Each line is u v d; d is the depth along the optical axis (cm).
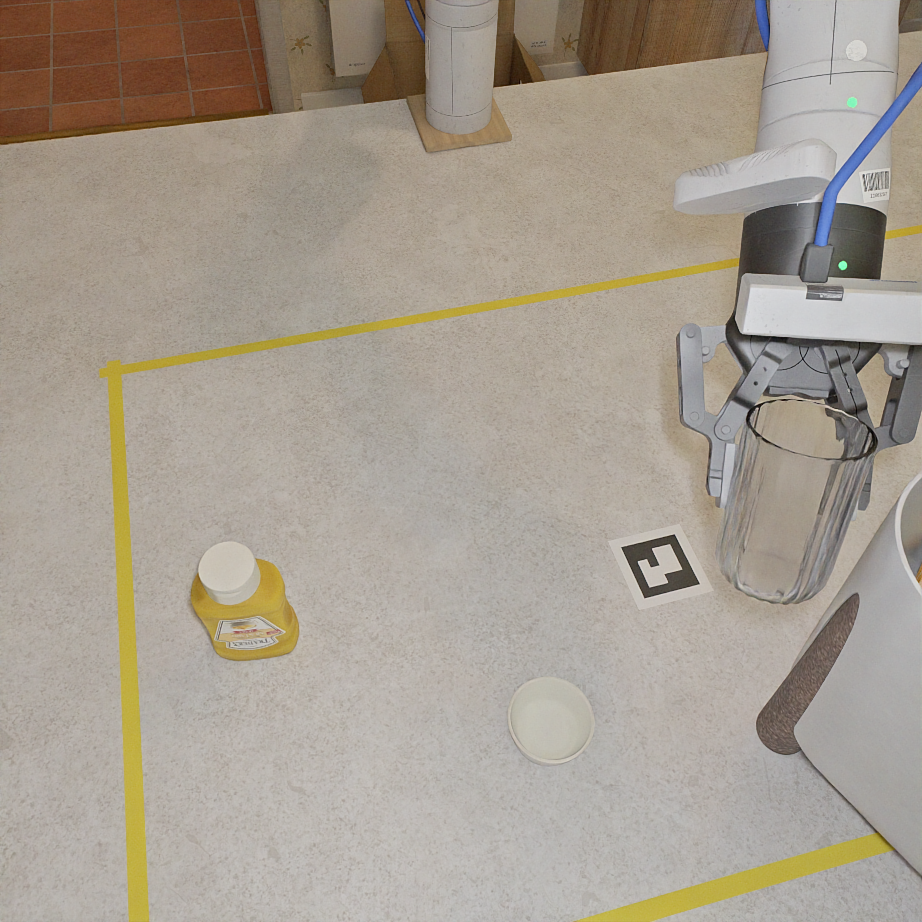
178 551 80.5
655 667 75.1
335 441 88.5
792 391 48.6
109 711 71.6
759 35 224.8
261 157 115.9
